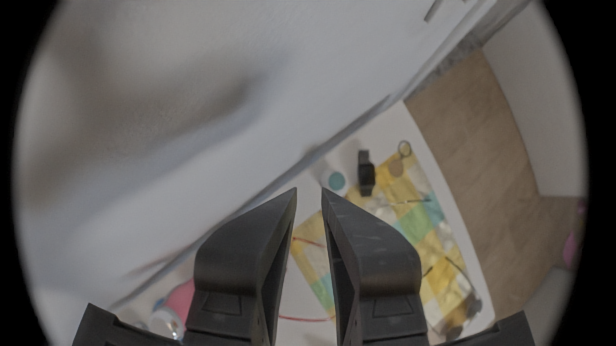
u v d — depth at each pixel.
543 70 0.770
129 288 0.481
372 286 0.069
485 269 1.194
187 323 0.063
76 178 0.081
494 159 1.202
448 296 0.502
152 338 0.061
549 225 1.154
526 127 1.099
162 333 0.317
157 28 0.060
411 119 0.517
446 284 0.504
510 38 0.908
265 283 0.108
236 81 0.122
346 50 0.174
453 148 1.223
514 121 1.193
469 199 1.212
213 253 0.073
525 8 0.682
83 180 0.087
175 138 0.127
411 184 0.514
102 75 0.057
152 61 0.070
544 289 1.062
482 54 1.213
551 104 0.807
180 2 0.058
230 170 0.258
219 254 0.073
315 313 0.522
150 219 0.207
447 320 0.501
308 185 0.528
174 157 0.145
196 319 0.064
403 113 0.518
